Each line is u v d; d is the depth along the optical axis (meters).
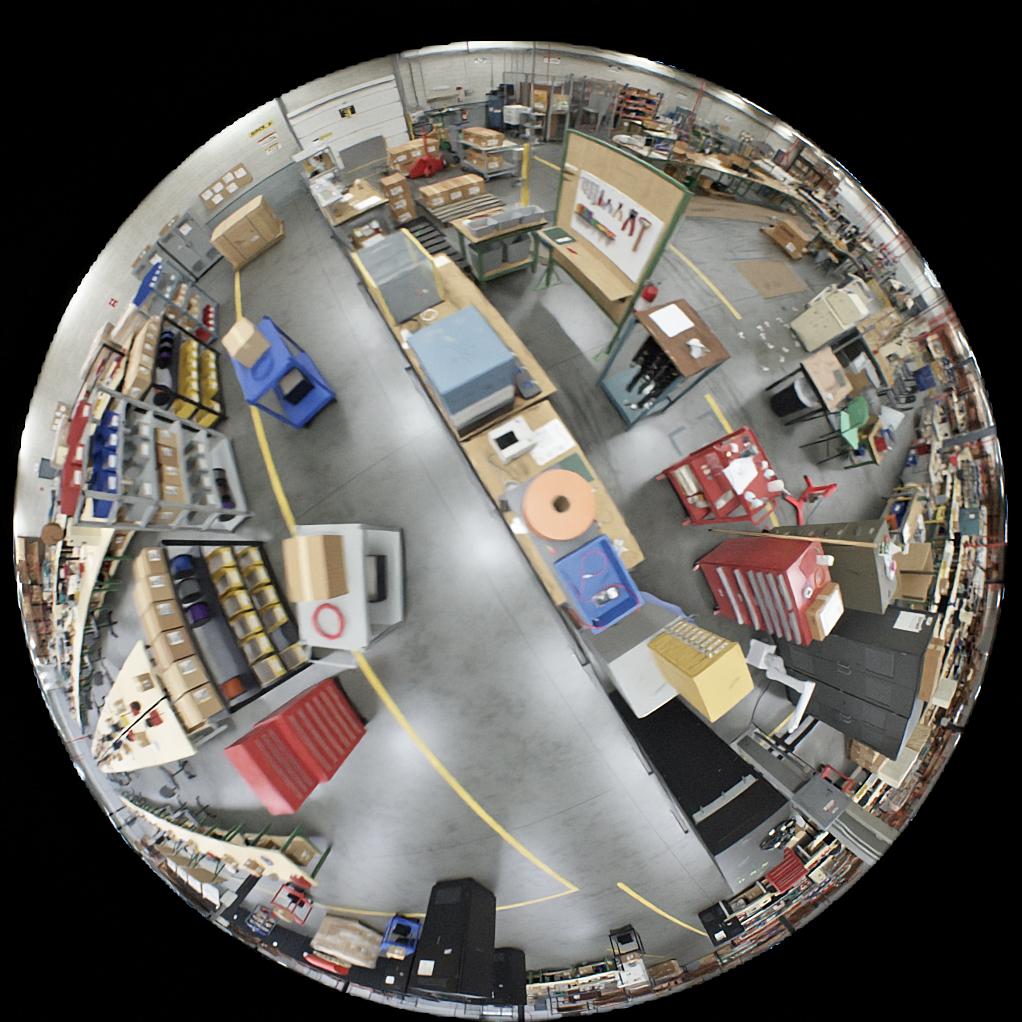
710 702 0.849
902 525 1.886
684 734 1.561
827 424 2.685
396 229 2.816
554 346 2.707
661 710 1.919
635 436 2.661
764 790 0.818
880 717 0.987
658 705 1.257
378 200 1.833
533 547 1.755
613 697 2.430
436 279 1.597
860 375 2.158
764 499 1.667
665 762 1.434
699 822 0.895
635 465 2.647
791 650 2.243
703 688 0.852
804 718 2.313
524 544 1.756
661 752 1.534
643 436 2.661
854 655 1.366
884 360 1.986
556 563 1.157
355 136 2.063
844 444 2.673
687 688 0.969
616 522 1.761
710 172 3.059
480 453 1.782
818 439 2.672
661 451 2.654
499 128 2.908
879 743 0.913
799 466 2.652
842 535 1.487
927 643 0.634
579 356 2.701
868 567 1.215
